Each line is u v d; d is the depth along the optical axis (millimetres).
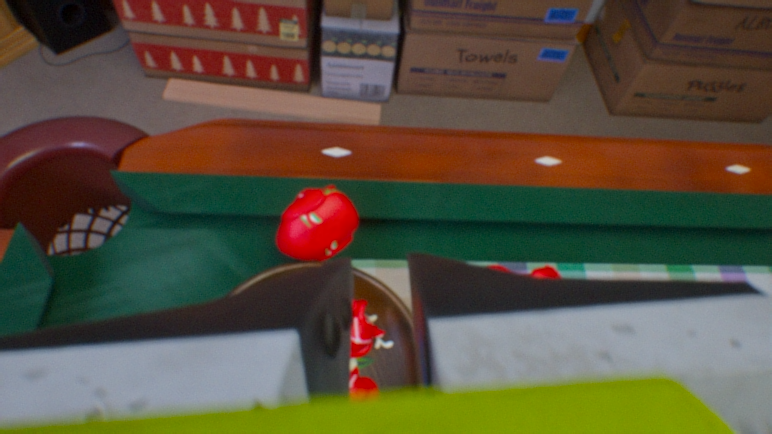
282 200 579
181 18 1546
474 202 611
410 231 626
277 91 1789
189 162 593
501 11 1590
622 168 672
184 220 596
